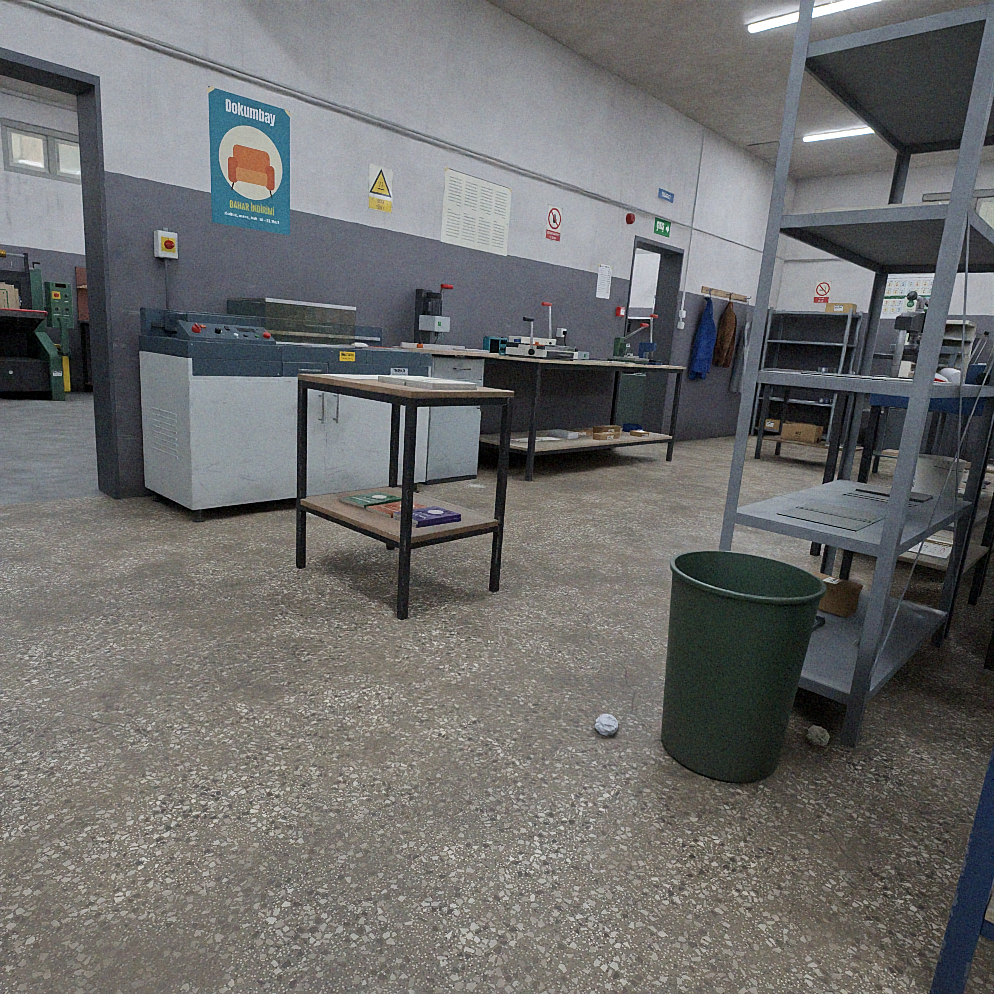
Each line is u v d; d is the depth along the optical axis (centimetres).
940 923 126.6
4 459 453.9
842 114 654.6
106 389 365.8
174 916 116.2
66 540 302.7
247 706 181.7
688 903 127.0
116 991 102.6
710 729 161.6
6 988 101.9
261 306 400.7
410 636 231.3
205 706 180.3
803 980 112.8
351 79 425.1
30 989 102.0
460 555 322.1
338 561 301.2
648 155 657.7
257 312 399.7
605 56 564.1
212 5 361.0
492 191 525.8
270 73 389.4
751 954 117.1
